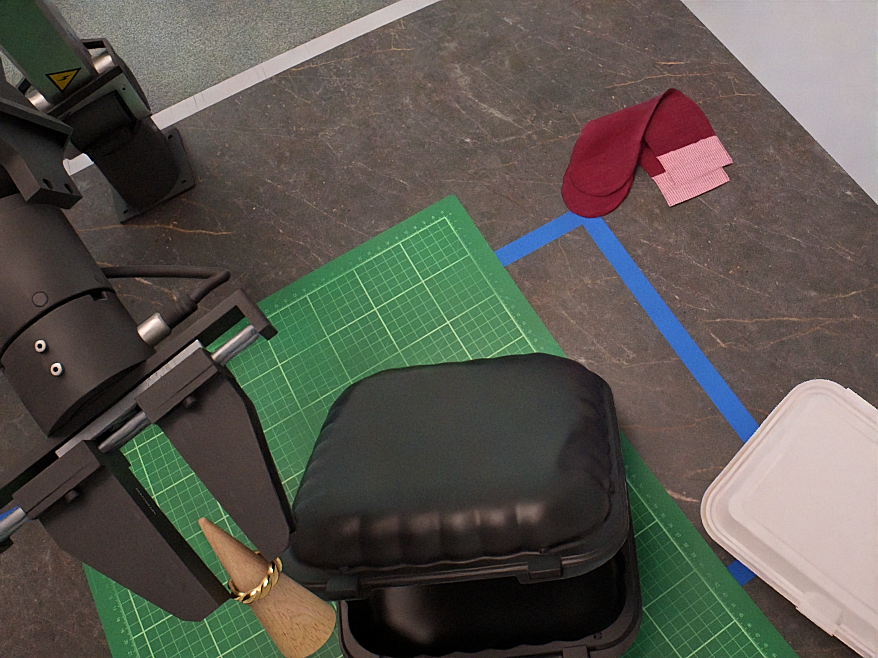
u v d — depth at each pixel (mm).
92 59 638
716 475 649
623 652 522
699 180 825
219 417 293
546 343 707
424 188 798
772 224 802
